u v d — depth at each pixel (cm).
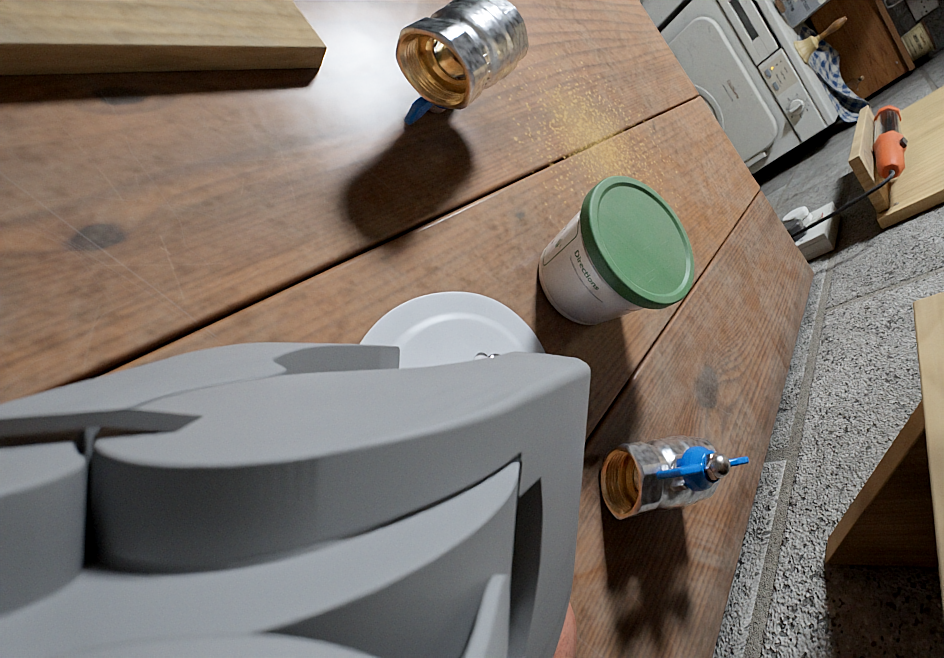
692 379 34.6
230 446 5.3
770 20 133.9
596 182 34.9
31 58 14.3
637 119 43.3
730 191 53.3
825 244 69.2
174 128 17.0
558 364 11.2
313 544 5.4
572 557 12.6
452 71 23.1
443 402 7.5
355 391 7.6
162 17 16.7
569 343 27.1
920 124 91.2
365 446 5.7
